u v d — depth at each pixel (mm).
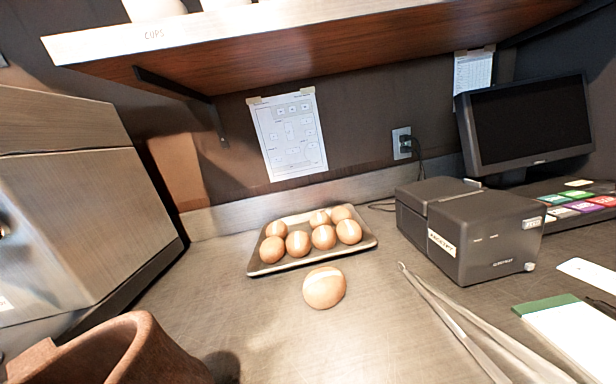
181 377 145
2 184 251
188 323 317
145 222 444
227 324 301
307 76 505
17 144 271
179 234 596
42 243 277
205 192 581
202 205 592
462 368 198
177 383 140
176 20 243
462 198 310
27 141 281
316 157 591
